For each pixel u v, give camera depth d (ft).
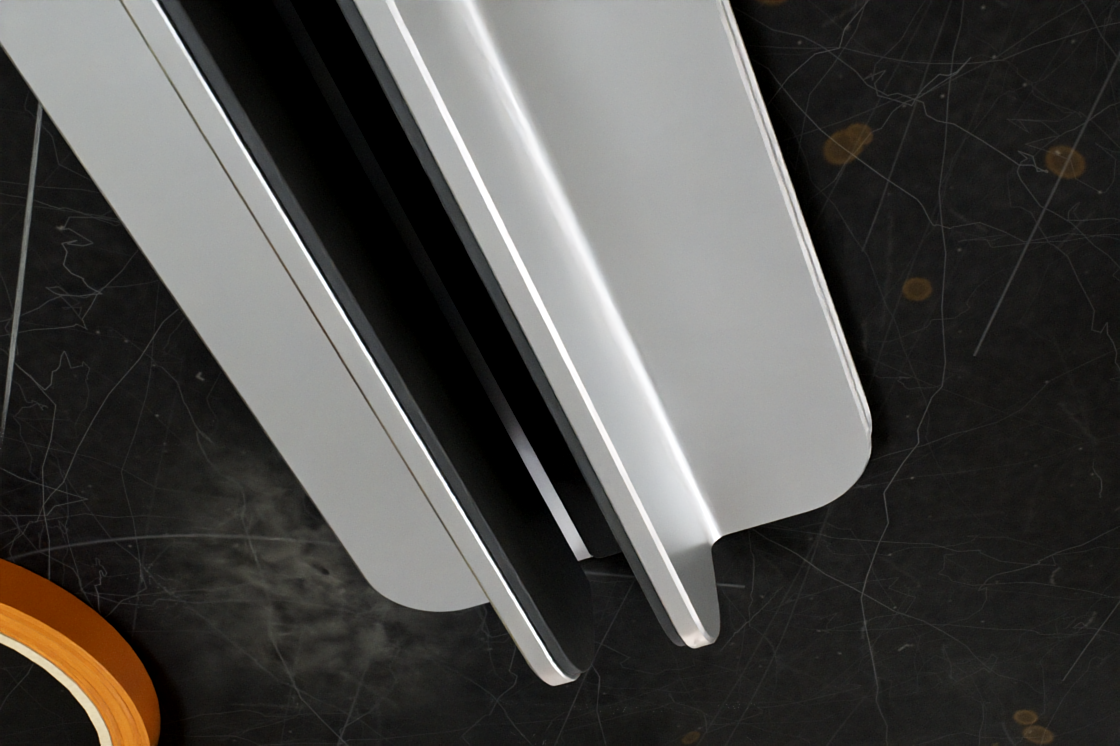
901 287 0.789
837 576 0.923
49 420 0.829
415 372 0.663
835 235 0.768
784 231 0.722
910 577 0.925
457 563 0.855
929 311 0.799
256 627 0.936
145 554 0.895
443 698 0.983
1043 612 0.948
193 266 0.725
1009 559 0.918
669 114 0.681
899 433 0.852
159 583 0.910
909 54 0.706
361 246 0.645
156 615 0.927
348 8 0.537
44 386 0.814
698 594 0.760
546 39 0.657
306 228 0.594
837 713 1.004
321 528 0.885
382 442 0.797
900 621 0.949
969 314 0.801
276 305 0.741
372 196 0.681
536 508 0.788
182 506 0.871
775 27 0.696
